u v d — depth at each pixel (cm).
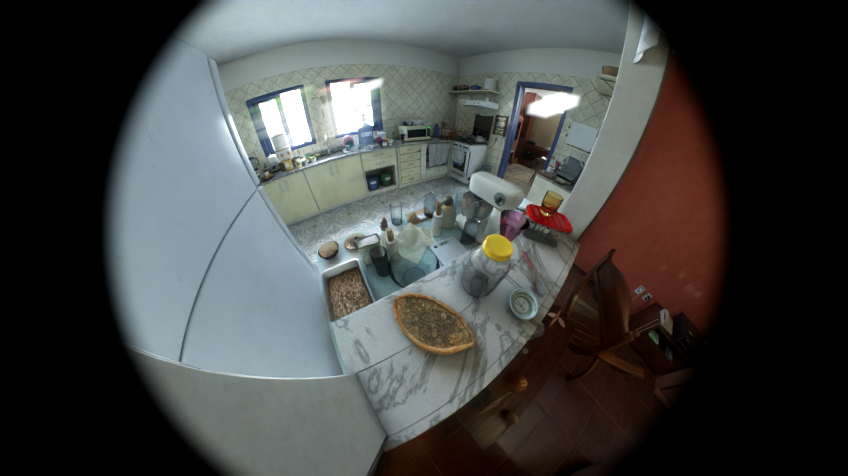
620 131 22.6
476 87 210.8
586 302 109.7
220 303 14.4
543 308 33.8
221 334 11.7
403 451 43.9
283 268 44.6
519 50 126.1
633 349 52.8
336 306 55.8
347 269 70.6
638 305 68.6
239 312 18.1
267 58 85.7
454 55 199.3
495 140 253.4
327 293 58.6
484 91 200.3
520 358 45.0
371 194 270.1
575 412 41.2
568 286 128.9
